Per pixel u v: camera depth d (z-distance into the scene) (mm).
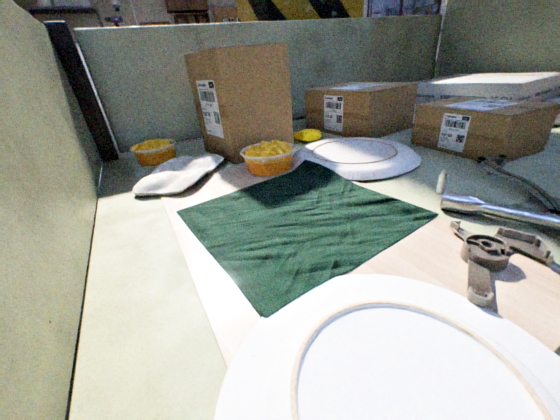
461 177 469
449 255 295
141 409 190
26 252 205
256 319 244
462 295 246
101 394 201
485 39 1096
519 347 192
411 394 162
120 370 217
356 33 1031
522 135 490
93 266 341
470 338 188
